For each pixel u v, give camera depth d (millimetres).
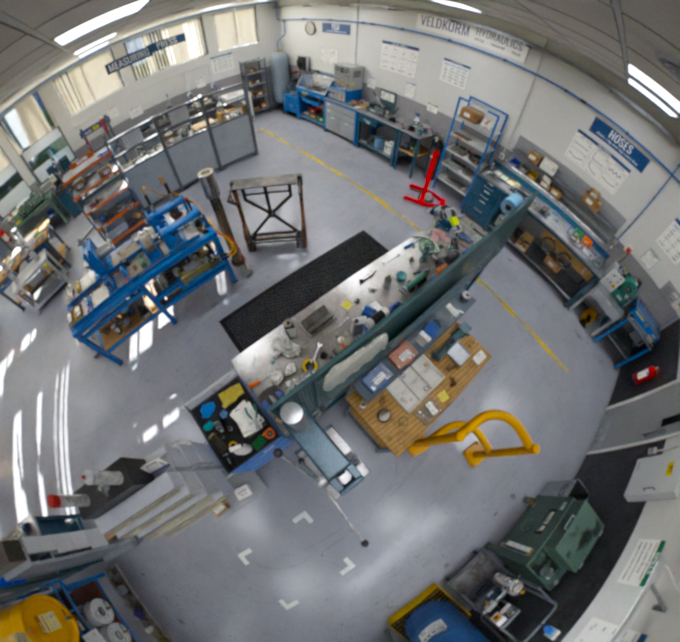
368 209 4212
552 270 3519
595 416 2637
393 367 1723
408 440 1869
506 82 2461
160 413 2783
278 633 1698
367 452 2645
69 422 2630
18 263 2882
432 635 1254
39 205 3705
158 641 1320
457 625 1262
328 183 4532
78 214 4555
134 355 3097
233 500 2246
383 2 2617
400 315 1442
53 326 3285
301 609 1859
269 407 1151
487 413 1797
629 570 703
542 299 3483
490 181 3363
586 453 2425
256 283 3564
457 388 2035
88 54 2441
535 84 2156
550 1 332
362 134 5098
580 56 1373
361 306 2365
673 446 1105
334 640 1665
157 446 2609
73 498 778
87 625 896
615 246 2549
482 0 864
